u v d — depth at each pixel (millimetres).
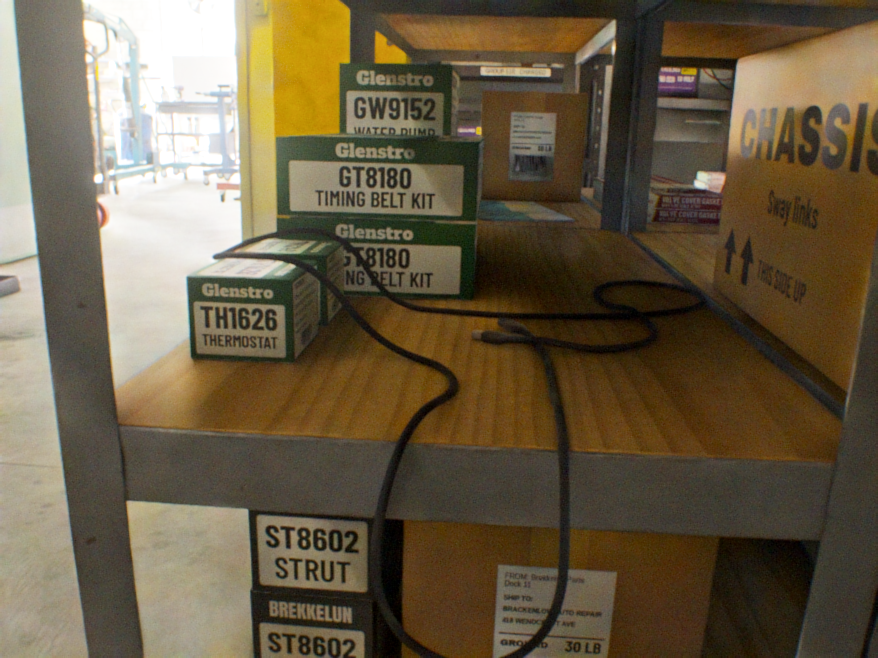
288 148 697
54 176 372
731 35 1532
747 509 395
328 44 3221
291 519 685
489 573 638
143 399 448
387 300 716
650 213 1373
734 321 681
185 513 1298
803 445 407
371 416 433
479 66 3260
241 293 511
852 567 397
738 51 1824
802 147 579
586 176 3736
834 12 1139
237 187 6058
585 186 3749
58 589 1072
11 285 2838
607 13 1165
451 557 636
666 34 1564
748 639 840
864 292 469
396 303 677
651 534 616
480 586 642
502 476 399
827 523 392
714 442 408
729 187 767
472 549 633
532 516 404
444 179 694
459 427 421
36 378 1940
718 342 604
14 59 3369
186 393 460
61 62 357
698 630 636
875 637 408
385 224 707
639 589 630
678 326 650
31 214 3573
